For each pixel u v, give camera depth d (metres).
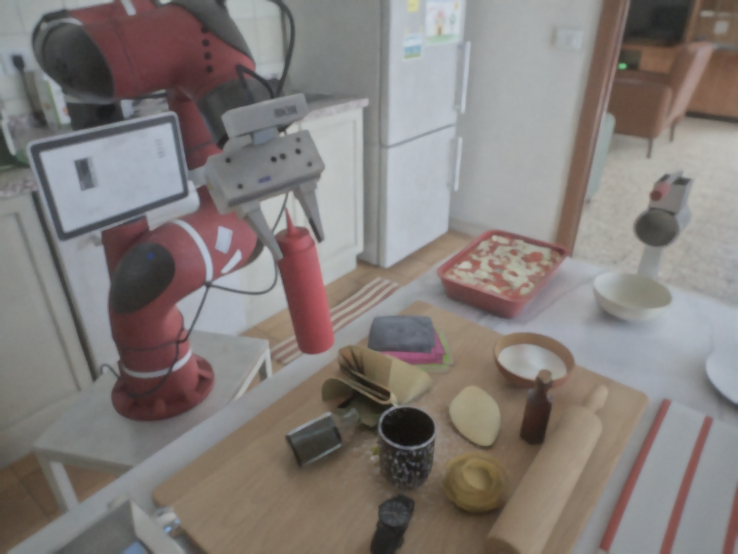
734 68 5.414
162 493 0.684
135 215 0.919
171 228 0.914
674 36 5.839
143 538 0.498
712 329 1.035
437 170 2.824
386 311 1.090
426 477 0.665
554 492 0.626
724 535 0.646
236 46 0.607
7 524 1.498
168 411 1.044
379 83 2.326
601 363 0.944
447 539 0.628
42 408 1.652
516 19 2.546
